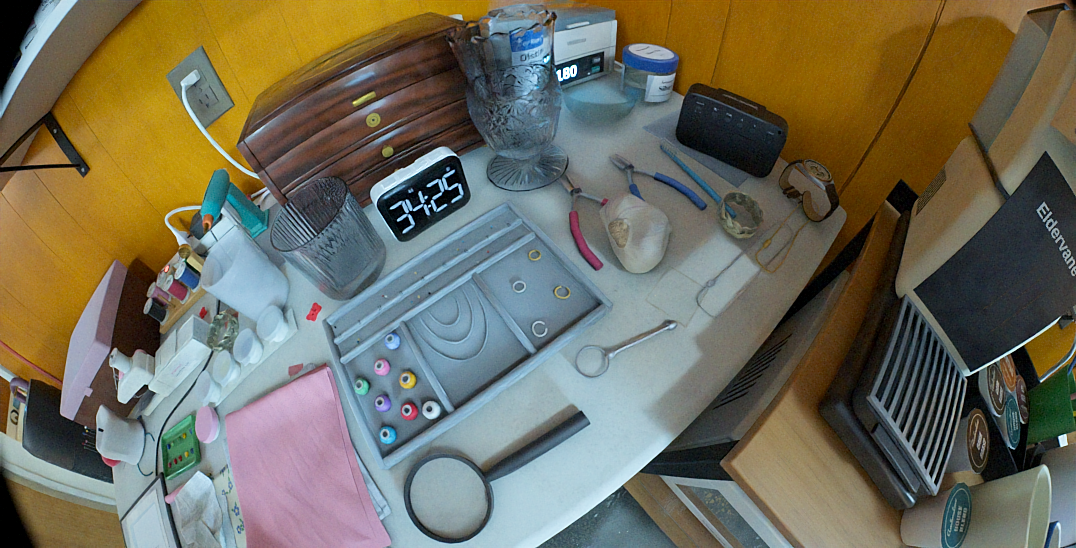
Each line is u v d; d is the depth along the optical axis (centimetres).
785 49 28.1
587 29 38.7
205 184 30.7
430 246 29.0
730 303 26.2
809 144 33.5
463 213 32.6
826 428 14.8
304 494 17.4
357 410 21.2
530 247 29.3
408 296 27.1
